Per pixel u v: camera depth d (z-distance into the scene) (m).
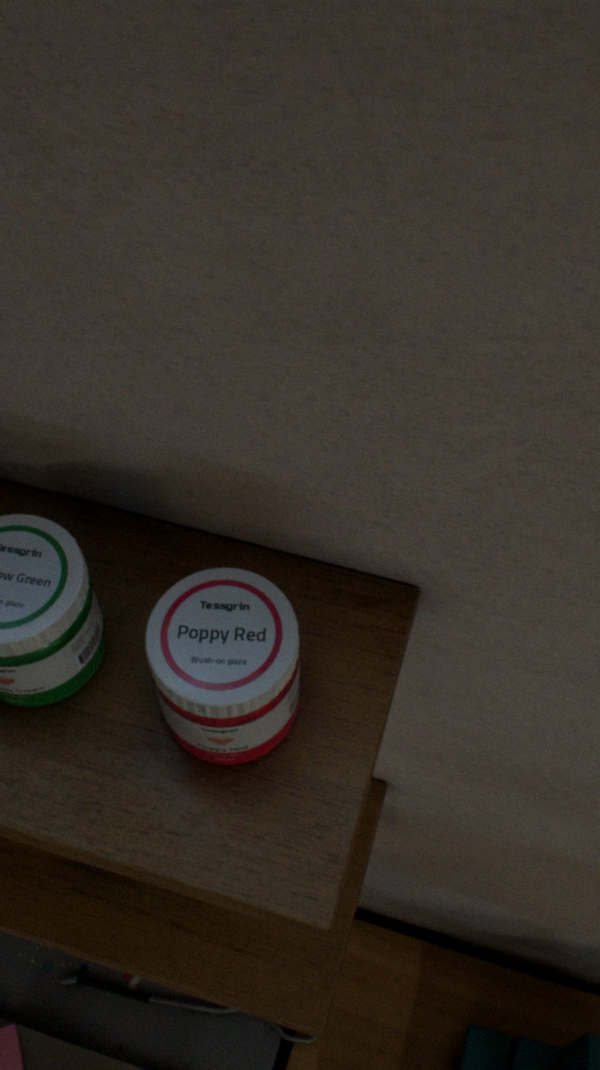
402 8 0.341
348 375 0.491
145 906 0.850
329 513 0.591
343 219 0.417
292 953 0.830
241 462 0.576
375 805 0.891
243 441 0.559
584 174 0.370
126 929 0.841
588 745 0.730
